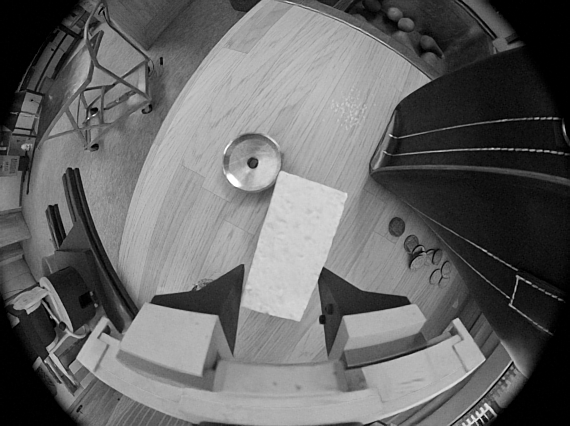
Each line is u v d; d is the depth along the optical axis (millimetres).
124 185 1085
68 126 989
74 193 182
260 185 191
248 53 191
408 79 195
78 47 804
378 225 218
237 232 217
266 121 203
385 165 199
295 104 201
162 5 672
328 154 208
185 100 197
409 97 162
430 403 189
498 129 64
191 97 197
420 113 153
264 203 214
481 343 177
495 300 70
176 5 778
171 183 209
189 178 209
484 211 72
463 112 96
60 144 1006
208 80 195
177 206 213
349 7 373
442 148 121
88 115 899
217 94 198
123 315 193
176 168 207
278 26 185
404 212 216
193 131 203
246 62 193
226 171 188
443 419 118
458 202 93
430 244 222
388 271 225
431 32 351
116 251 1142
